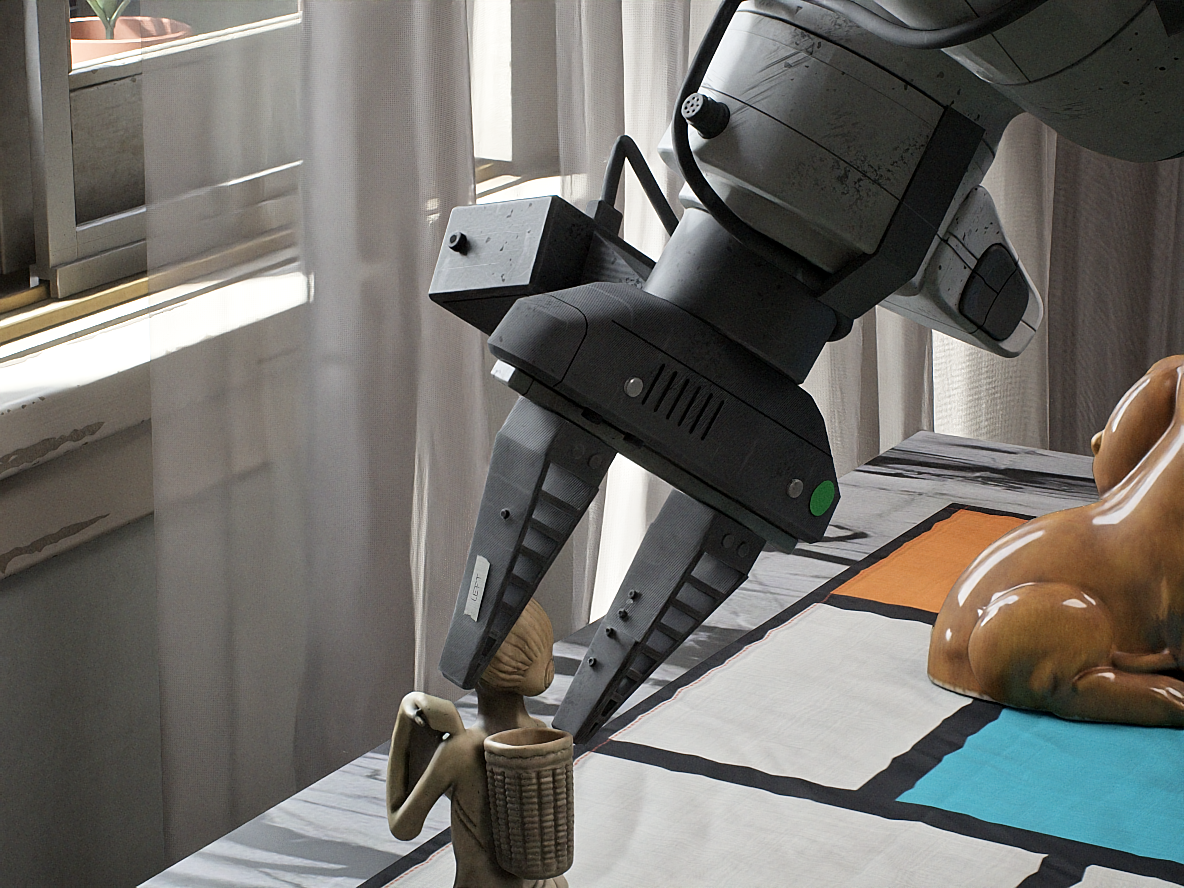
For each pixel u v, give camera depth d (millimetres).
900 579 1240
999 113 858
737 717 1094
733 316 853
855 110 839
